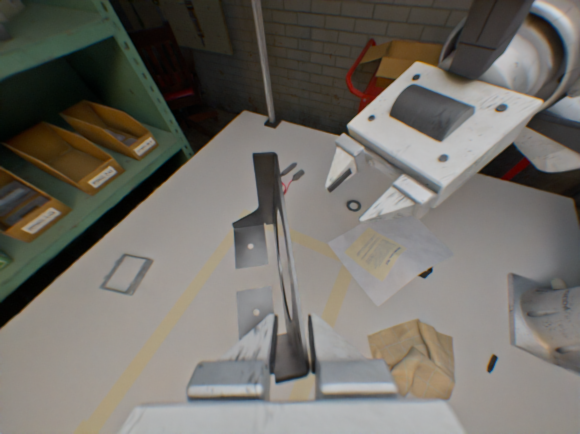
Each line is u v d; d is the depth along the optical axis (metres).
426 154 0.152
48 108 0.792
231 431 0.058
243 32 1.738
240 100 2.303
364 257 0.590
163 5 1.834
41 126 0.724
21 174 0.748
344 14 1.369
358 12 1.332
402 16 1.260
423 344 0.473
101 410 0.432
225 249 0.621
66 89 0.816
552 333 0.438
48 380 0.462
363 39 1.424
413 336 0.484
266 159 0.145
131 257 0.617
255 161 0.145
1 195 0.686
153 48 2.289
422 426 0.059
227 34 1.792
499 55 0.140
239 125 0.962
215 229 0.660
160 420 0.061
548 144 0.252
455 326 0.494
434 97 0.151
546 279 0.546
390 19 1.292
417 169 0.152
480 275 0.556
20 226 0.562
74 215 0.641
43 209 0.590
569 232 0.617
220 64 2.068
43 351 0.493
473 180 0.737
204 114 2.252
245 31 1.725
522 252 0.588
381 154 0.178
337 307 0.524
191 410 0.063
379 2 1.258
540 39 0.140
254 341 0.098
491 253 0.589
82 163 0.764
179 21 1.881
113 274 0.590
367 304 0.526
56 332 0.514
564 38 0.131
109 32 0.543
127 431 0.058
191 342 0.493
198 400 0.073
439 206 0.681
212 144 0.892
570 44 0.131
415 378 0.433
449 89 0.163
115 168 0.709
